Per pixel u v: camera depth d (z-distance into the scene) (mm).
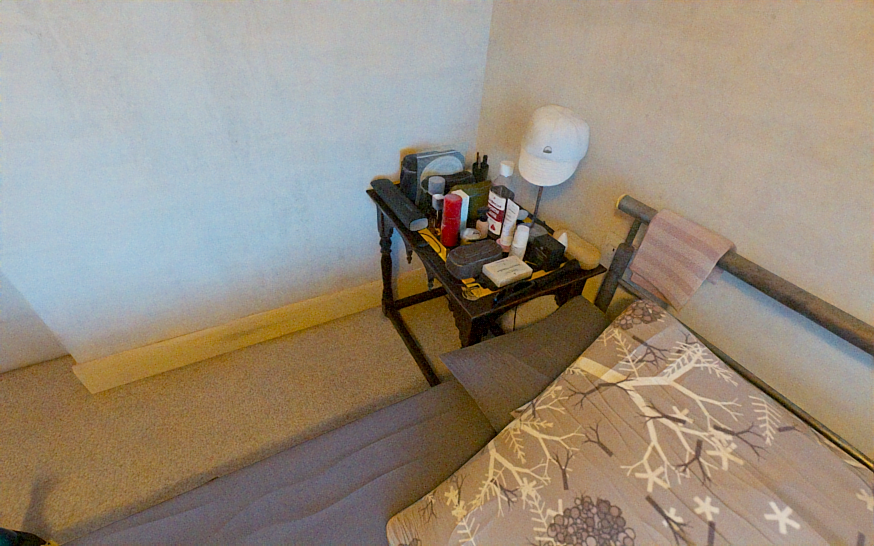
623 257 957
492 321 1070
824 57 648
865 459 649
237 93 1102
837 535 427
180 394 1419
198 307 1425
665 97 890
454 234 1142
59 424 1307
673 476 504
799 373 800
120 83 972
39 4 838
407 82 1315
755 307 840
